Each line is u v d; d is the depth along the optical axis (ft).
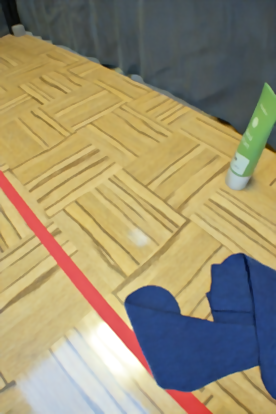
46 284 0.889
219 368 0.681
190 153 1.315
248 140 0.934
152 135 1.415
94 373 0.709
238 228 1.023
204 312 0.821
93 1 1.650
